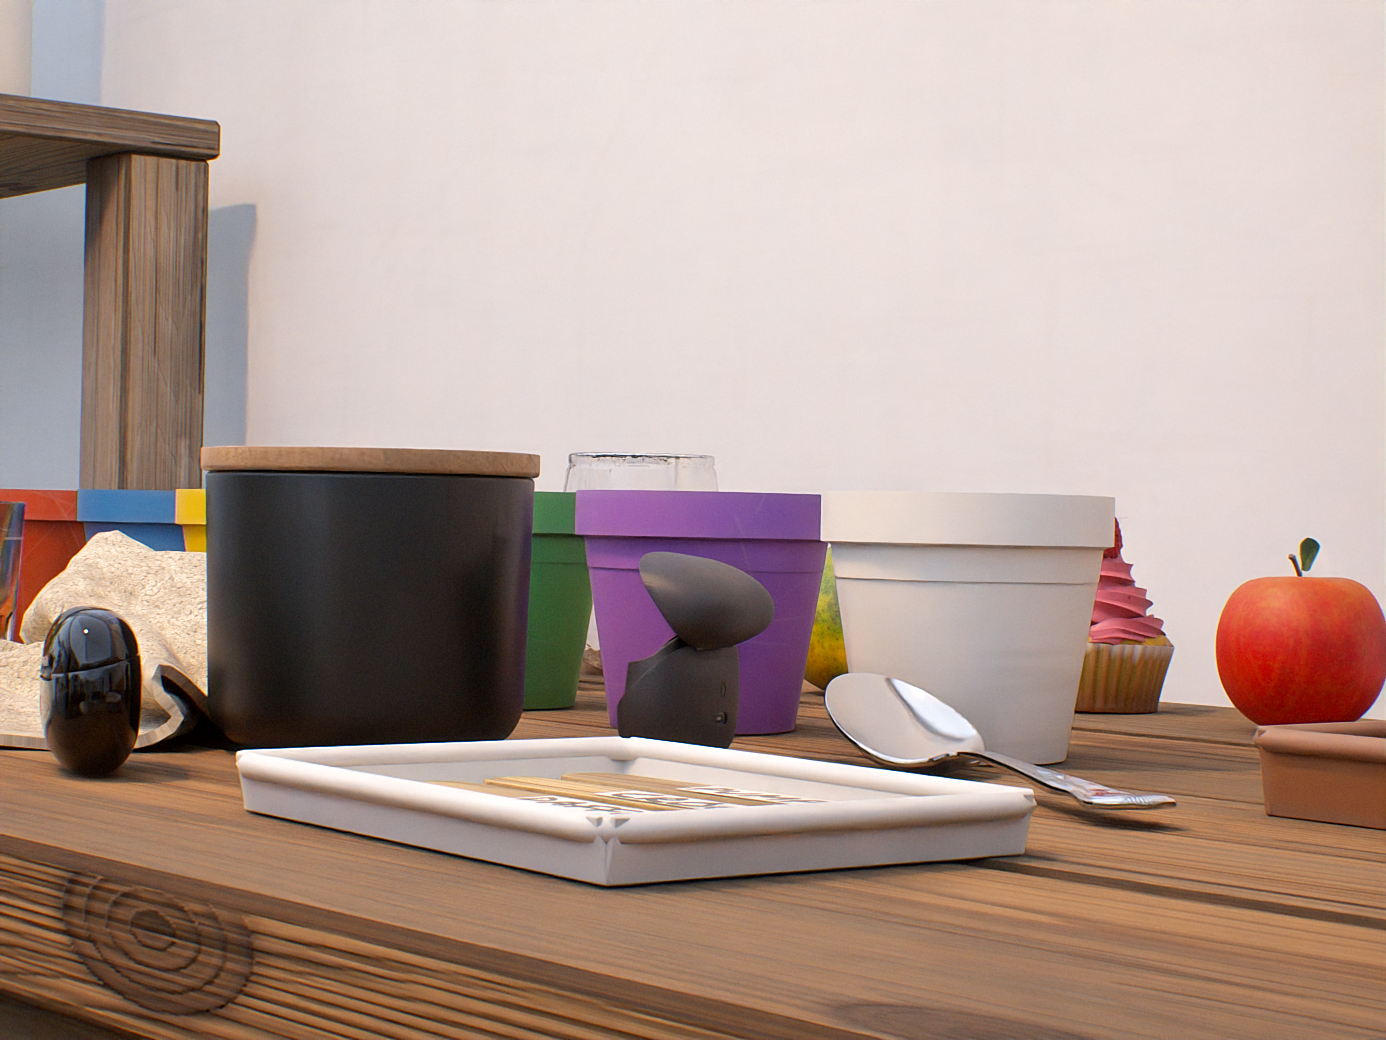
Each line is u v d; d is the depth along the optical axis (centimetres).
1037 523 78.2
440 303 162.9
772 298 140.2
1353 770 64.0
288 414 176.7
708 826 51.5
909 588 78.9
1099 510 79.8
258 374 180.0
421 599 75.5
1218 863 56.5
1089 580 80.4
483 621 76.8
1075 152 123.8
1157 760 83.0
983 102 128.2
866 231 134.6
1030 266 125.7
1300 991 41.0
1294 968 43.2
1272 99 115.4
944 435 129.9
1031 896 51.1
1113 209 122.1
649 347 148.0
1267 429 115.3
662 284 147.3
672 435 146.4
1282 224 114.9
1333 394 112.6
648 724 74.9
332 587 75.1
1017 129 126.5
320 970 47.0
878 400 133.7
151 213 171.7
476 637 76.6
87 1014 53.8
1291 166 114.6
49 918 55.1
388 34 168.2
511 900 49.1
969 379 128.6
